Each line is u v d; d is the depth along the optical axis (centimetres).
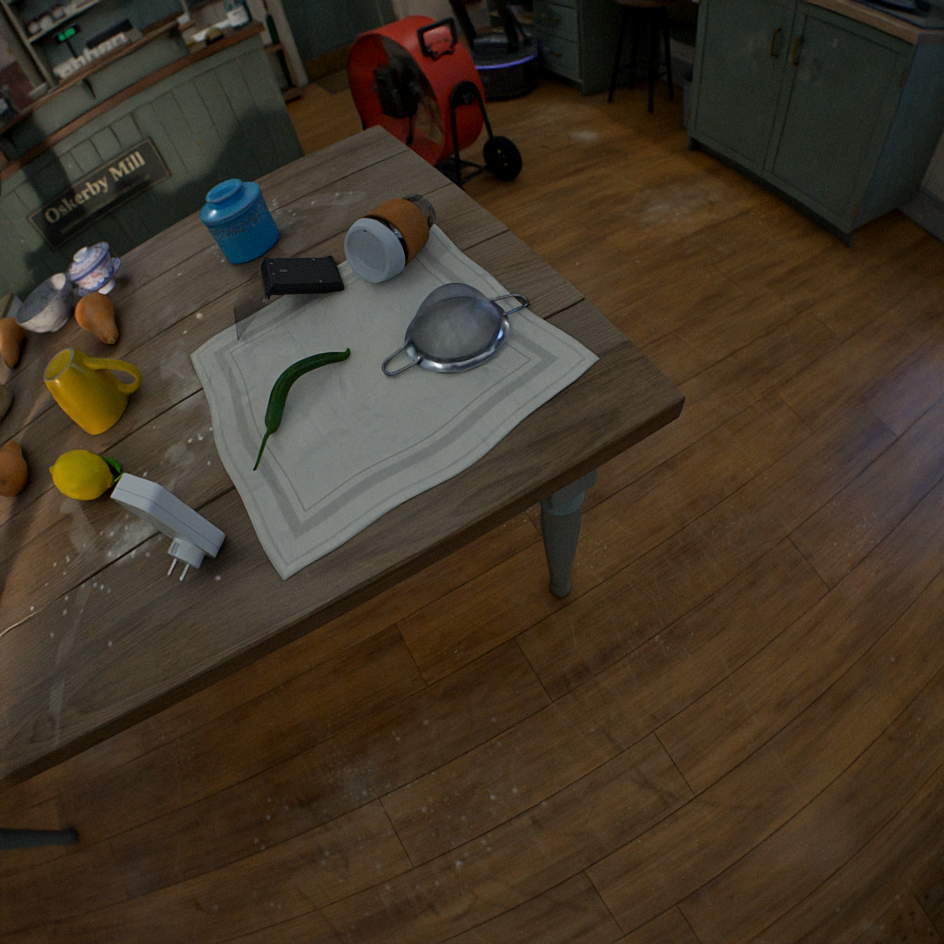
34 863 97.2
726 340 153.7
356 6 309.1
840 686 100.0
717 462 133.6
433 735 110.1
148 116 152.8
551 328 58.0
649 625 115.7
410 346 58.7
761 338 152.3
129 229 181.8
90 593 49.5
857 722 95.0
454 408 54.3
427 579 129.4
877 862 78.0
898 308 151.6
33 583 51.3
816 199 166.2
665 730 103.3
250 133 180.7
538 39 253.1
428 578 129.5
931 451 123.8
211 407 60.0
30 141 131.9
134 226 182.2
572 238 187.8
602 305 167.7
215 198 69.3
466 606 124.6
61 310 75.0
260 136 184.0
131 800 107.2
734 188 195.1
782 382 143.1
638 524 128.5
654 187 200.2
